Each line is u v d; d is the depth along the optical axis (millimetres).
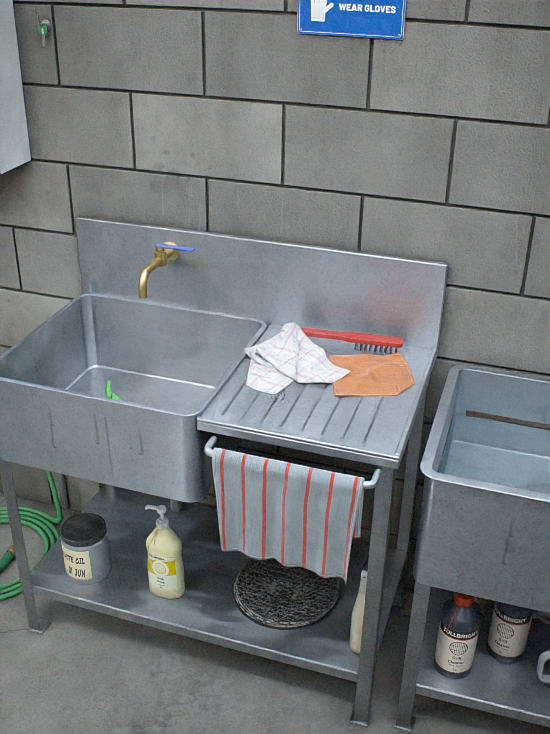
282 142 2013
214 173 2100
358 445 1737
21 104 2165
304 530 1775
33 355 2163
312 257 2097
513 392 2078
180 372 2379
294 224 2094
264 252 2133
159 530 2151
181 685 2211
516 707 1954
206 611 2204
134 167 2171
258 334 2153
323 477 1694
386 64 1846
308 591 2261
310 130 1971
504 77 1780
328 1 1816
